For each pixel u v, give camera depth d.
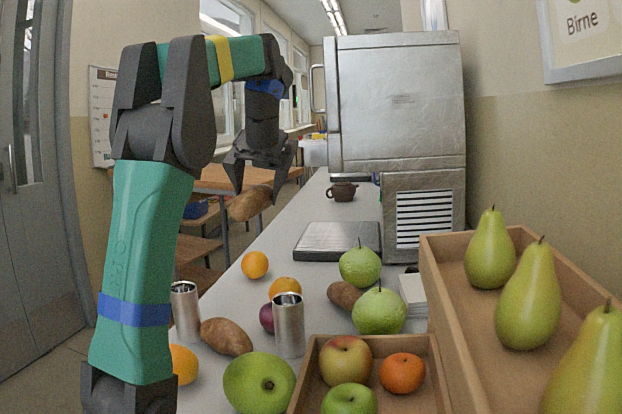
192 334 0.508
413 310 0.569
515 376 0.191
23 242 1.378
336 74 0.850
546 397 0.129
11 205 1.349
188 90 0.312
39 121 1.610
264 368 0.349
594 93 0.328
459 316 0.298
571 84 0.381
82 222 1.796
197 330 0.515
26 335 1.215
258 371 0.344
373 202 1.450
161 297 0.271
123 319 0.234
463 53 0.930
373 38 0.837
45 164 1.624
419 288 0.617
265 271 0.775
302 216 1.306
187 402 0.357
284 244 1.017
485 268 0.331
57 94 1.732
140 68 0.334
